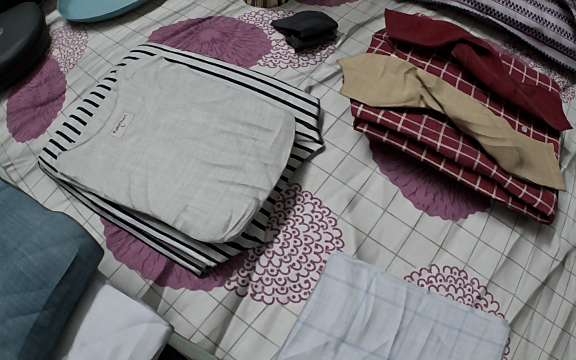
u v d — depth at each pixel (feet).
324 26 1.574
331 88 1.502
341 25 1.710
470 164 1.136
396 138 1.223
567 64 1.544
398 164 1.325
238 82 1.422
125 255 1.139
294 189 1.272
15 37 1.478
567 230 1.176
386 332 0.998
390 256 1.151
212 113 1.272
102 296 0.823
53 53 1.676
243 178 1.139
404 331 0.998
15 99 1.514
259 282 1.109
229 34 1.679
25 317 0.657
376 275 1.081
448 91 1.242
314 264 1.140
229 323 1.042
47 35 1.695
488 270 1.118
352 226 1.203
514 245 1.157
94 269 0.838
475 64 1.311
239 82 1.422
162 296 1.076
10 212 0.901
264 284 1.106
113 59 1.616
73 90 1.522
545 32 1.497
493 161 1.153
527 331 0.994
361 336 0.995
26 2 1.682
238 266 1.134
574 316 0.998
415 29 1.451
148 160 1.209
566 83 1.602
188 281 1.104
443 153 1.158
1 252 0.817
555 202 1.089
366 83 1.290
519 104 1.256
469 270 1.118
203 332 1.025
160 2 1.850
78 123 1.320
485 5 1.599
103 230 1.181
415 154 1.207
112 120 1.305
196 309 1.060
